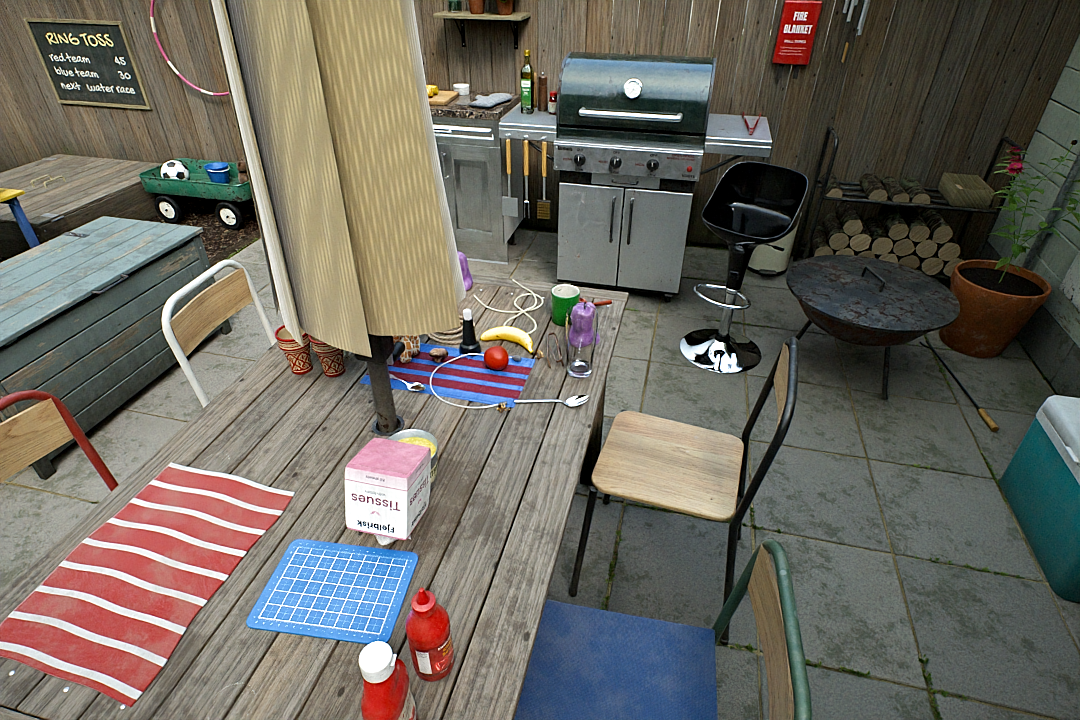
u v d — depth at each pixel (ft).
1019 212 10.493
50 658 3.071
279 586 3.412
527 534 3.723
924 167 11.059
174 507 3.882
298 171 2.967
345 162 3.019
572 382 4.983
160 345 8.776
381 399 4.321
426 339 5.505
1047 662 5.567
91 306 7.646
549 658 3.897
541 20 11.243
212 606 3.320
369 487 3.374
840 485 7.352
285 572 3.487
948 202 10.435
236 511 3.854
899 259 10.996
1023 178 10.523
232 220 13.453
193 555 3.583
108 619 3.249
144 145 14.897
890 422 8.299
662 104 8.949
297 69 2.700
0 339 6.614
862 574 6.327
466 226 11.759
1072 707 5.244
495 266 12.152
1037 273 9.712
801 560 6.466
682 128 9.066
